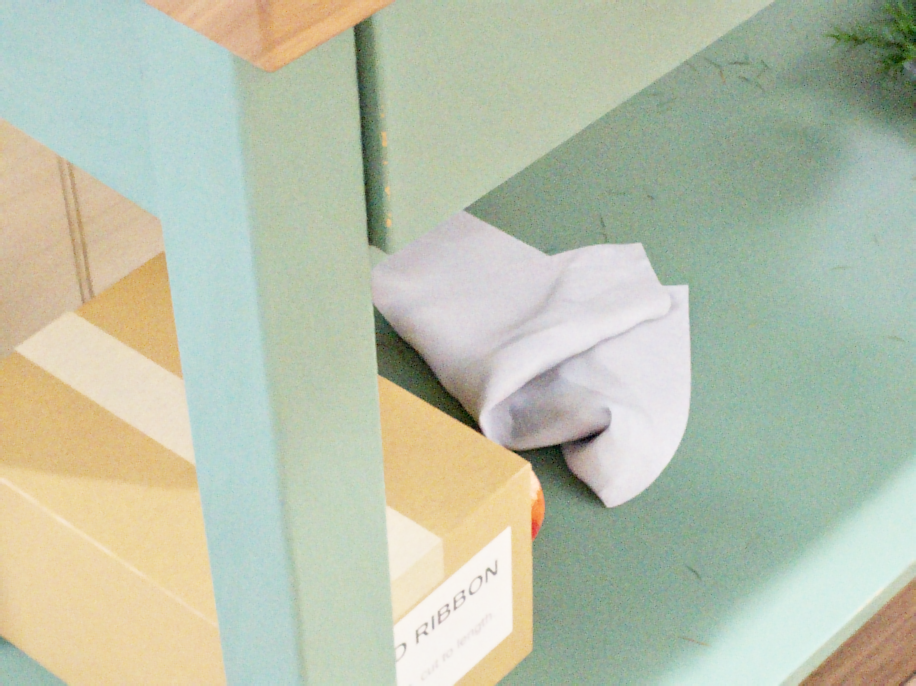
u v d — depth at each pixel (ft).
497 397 5.122
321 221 2.753
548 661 4.673
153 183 2.920
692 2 3.093
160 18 2.580
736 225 5.682
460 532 4.249
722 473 5.053
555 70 2.931
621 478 4.993
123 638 4.359
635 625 4.738
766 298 5.478
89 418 4.467
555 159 5.896
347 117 2.700
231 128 2.590
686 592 4.800
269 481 2.958
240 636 3.260
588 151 5.917
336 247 2.798
